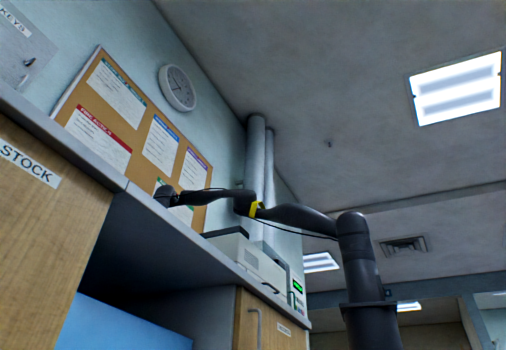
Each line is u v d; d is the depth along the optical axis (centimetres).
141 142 161.3
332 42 232.8
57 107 123.3
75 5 150.4
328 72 251.0
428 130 293.0
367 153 316.9
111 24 169.6
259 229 208.8
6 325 43.0
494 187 341.2
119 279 99.5
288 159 325.8
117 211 71.3
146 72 185.0
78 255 55.0
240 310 95.1
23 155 51.5
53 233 52.3
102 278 99.2
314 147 312.4
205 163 211.2
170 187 145.6
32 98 117.6
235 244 119.2
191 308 100.1
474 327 446.1
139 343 72.7
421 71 247.6
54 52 120.0
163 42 211.5
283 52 239.4
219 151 237.3
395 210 367.5
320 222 123.3
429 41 230.6
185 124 206.2
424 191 359.7
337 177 345.1
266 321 107.0
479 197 345.9
